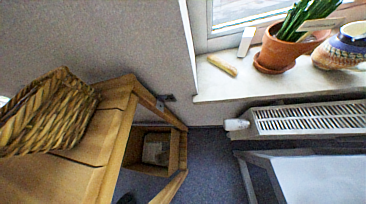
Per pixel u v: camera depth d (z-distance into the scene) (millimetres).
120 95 174
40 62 202
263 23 287
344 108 227
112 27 133
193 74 224
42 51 173
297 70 243
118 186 774
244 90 265
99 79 258
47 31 137
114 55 181
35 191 120
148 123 832
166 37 146
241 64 316
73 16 119
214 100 281
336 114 226
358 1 215
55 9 111
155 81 257
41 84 177
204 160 695
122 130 179
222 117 542
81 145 139
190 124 762
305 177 215
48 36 145
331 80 203
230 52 363
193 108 427
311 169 218
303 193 203
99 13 116
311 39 187
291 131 240
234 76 296
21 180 141
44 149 107
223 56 363
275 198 479
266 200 486
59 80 114
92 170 110
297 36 182
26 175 144
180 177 499
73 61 197
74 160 134
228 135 726
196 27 313
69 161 130
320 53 203
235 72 289
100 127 147
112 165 148
